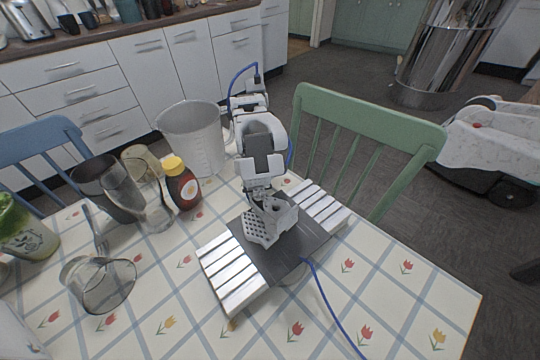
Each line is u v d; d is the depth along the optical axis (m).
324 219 0.416
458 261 1.084
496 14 1.491
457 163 1.321
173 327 0.340
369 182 1.486
